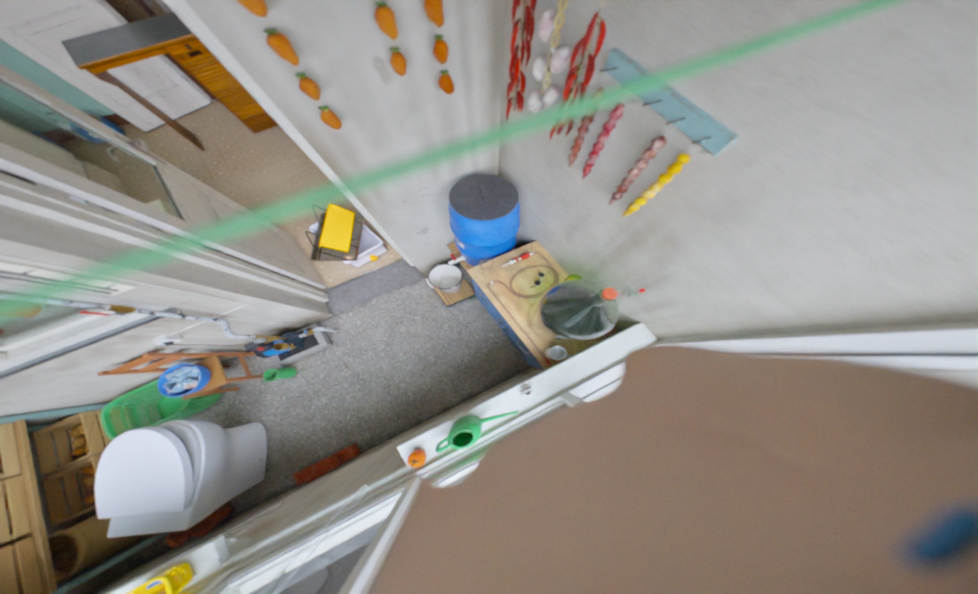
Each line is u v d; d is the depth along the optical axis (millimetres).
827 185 383
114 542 1351
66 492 1451
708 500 70
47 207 729
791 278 497
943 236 328
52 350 1040
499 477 134
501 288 1271
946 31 254
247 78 663
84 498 1490
